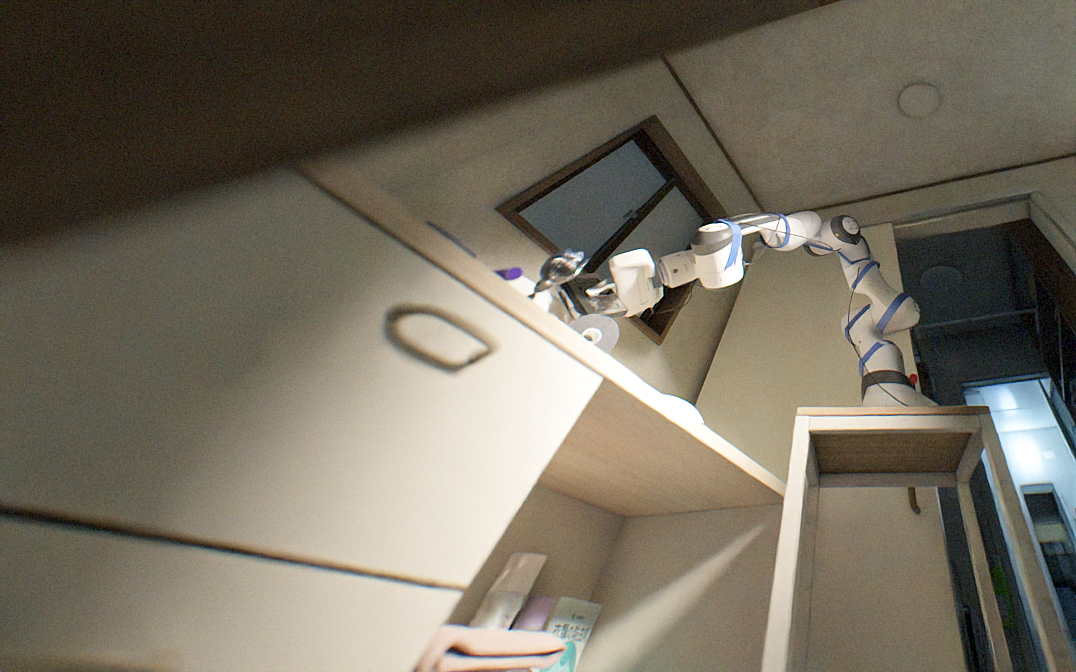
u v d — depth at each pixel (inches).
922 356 122.17
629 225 53.58
